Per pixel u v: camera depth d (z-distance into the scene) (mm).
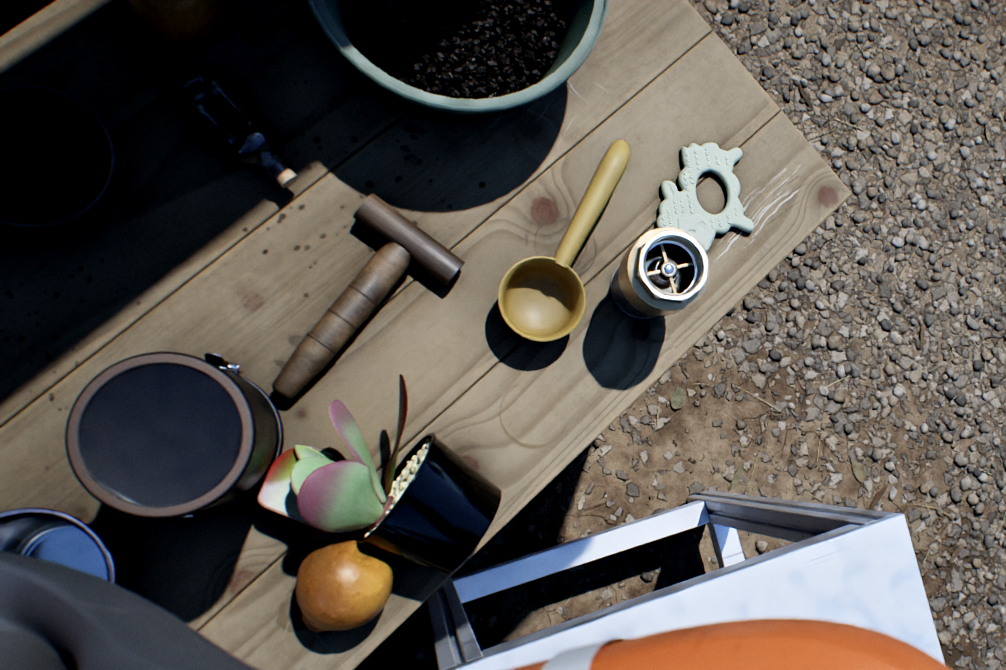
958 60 2087
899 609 1107
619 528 1659
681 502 1839
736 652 332
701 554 1843
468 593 1578
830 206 1029
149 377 675
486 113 910
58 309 811
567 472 1779
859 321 1974
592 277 948
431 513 802
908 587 1112
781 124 1019
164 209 840
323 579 796
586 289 945
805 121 1971
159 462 673
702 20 1000
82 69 828
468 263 913
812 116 1976
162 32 811
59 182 814
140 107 839
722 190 994
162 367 677
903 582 1111
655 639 351
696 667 330
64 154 816
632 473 1815
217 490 681
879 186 2010
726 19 1929
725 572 1063
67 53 826
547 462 922
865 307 1980
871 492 1957
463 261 895
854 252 1982
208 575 830
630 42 976
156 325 832
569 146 950
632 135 970
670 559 1825
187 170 847
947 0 2090
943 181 2056
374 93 898
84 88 828
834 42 2002
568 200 946
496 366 915
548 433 924
